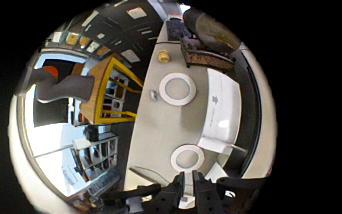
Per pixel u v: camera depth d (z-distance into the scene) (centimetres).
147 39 30.3
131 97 96.4
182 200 15.2
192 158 16.5
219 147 8.5
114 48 45.3
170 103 16.9
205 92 12.0
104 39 22.8
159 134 20.4
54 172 44.2
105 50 49.1
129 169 27.6
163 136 19.9
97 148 118.5
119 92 115.3
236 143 5.7
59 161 62.1
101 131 159.3
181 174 6.8
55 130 56.7
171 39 9.2
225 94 6.1
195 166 15.7
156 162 22.4
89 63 48.9
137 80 53.9
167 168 20.8
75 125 65.1
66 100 49.7
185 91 14.7
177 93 15.9
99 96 33.3
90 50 37.2
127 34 22.0
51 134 49.2
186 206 17.8
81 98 32.4
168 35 8.4
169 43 11.0
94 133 98.0
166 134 19.4
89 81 29.0
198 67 10.6
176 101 16.0
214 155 12.8
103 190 128.8
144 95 20.5
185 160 17.6
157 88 18.1
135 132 24.4
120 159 172.3
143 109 21.5
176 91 15.9
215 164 11.0
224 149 7.8
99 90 31.2
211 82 7.2
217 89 6.9
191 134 16.0
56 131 58.9
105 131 155.6
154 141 21.5
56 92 14.3
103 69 26.4
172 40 9.5
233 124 6.1
